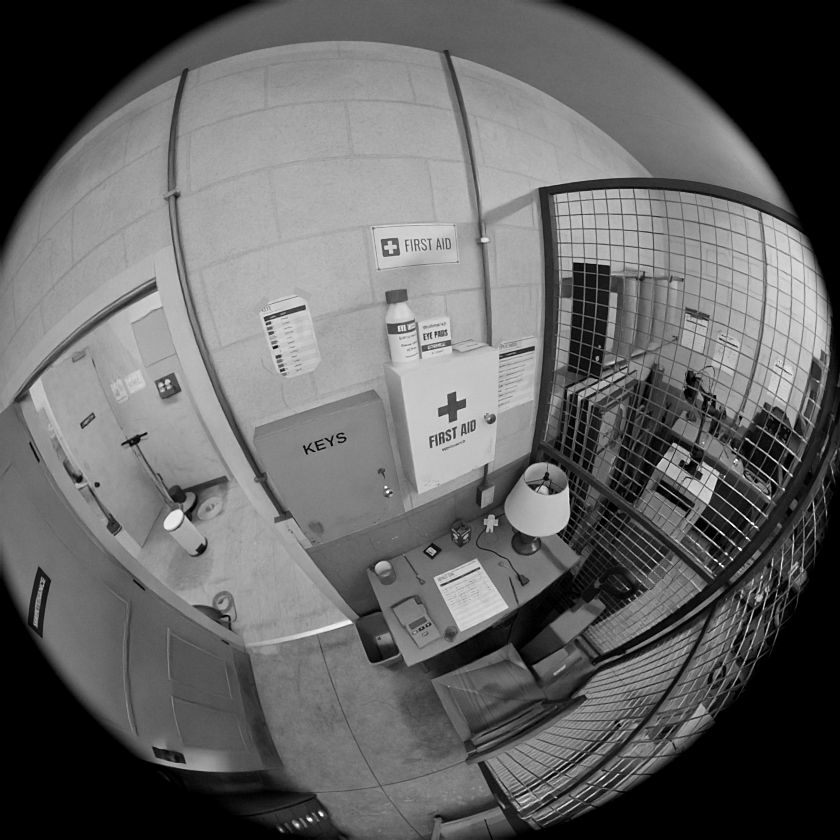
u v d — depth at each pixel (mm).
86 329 341
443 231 627
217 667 772
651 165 693
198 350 502
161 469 2422
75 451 1206
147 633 491
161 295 406
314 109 343
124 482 1885
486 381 737
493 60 301
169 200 305
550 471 961
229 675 807
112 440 1811
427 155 507
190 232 385
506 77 384
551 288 819
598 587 628
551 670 890
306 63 232
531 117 502
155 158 226
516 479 1279
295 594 1643
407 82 357
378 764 540
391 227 575
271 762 388
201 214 378
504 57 270
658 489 1793
